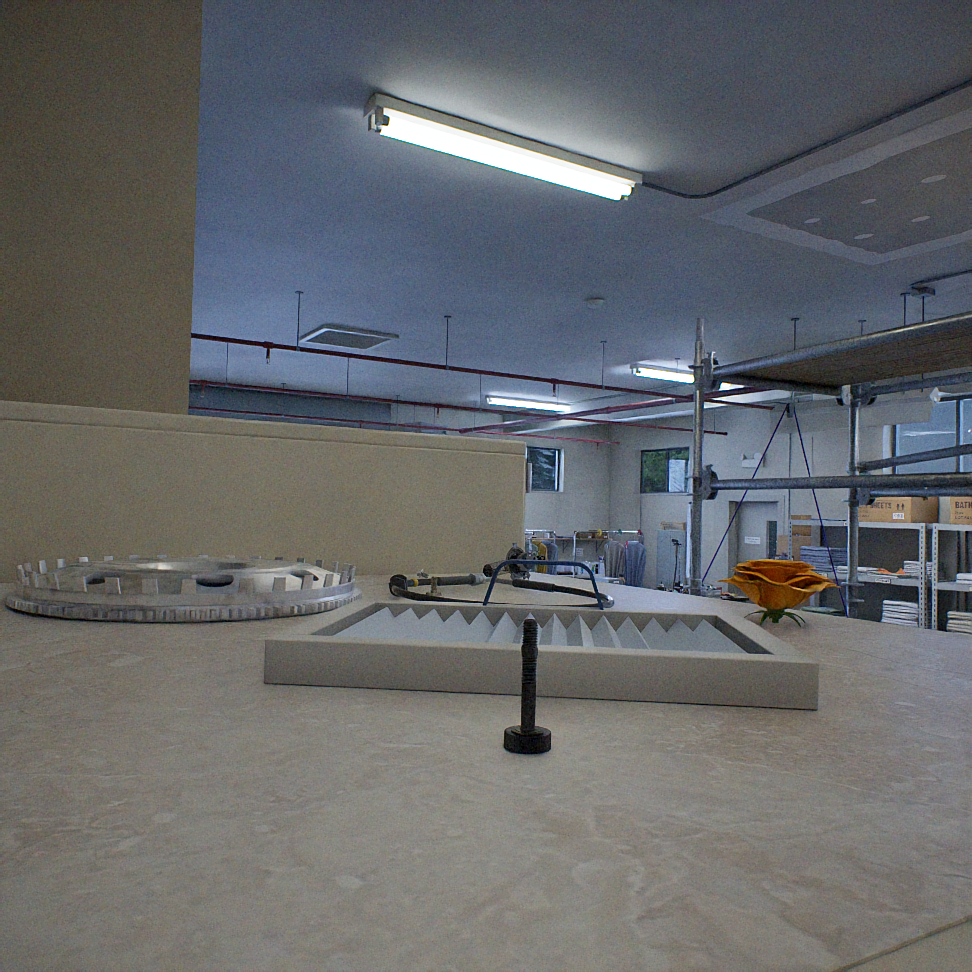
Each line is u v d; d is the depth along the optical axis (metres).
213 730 0.312
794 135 3.101
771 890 0.191
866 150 3.208
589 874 0.197
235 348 7.662
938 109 2.884
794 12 2.350
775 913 0.180
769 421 10.664
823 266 4.702
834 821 0.235
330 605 0.661
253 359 8.222
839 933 0.172
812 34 2.454
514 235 4.301
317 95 2.890
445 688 0.385
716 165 3.381
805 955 0.163
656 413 9.343
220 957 0.157
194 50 1.955
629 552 10.952
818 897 0.188
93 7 1.845
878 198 3.685
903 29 2.421
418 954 0.160
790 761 0.292
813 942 0.168
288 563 0.751
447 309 5.938
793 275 4.890
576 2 2.327
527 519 12.580
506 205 3.881
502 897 0.184
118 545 0.911
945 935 0.175
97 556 0.900
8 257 1.752
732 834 0.224
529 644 0.298
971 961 0.165
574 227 4.157
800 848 0.216
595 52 2.575
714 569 11.385
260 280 5.301
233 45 2.592
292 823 0.223
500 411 8.810
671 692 0.375
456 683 0.384
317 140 3.245
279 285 5.410
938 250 4.380
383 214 4.044
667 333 6.542
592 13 2.376
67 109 1.815
